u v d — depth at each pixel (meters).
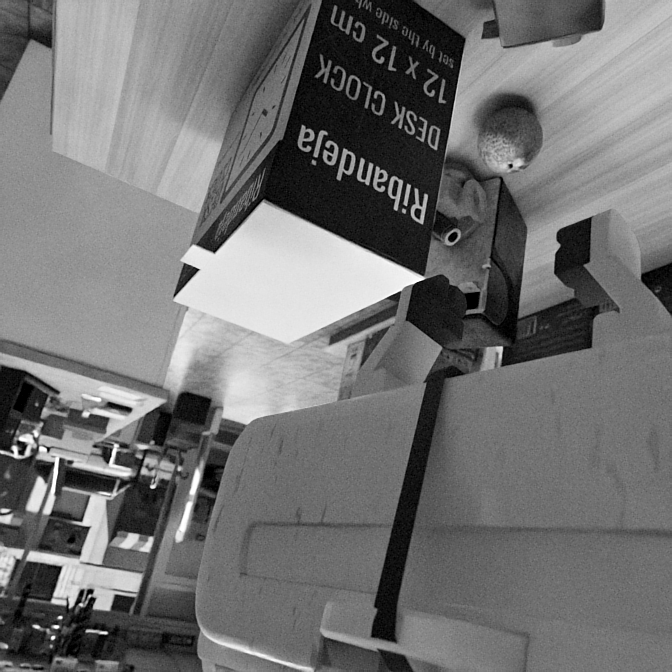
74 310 1.459
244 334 3.839
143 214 1.587
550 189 0.403
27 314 1.408
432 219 0.267
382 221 0.252
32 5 1.531
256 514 0.176
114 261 1.527
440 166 0.276
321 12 0.256
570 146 0.360
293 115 0.239
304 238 0.246
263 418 0.202
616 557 0.097
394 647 0.102
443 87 0.287
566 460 0.109
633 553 0.095
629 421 0.103
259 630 0.150
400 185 0.261
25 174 1.466
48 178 1.490
